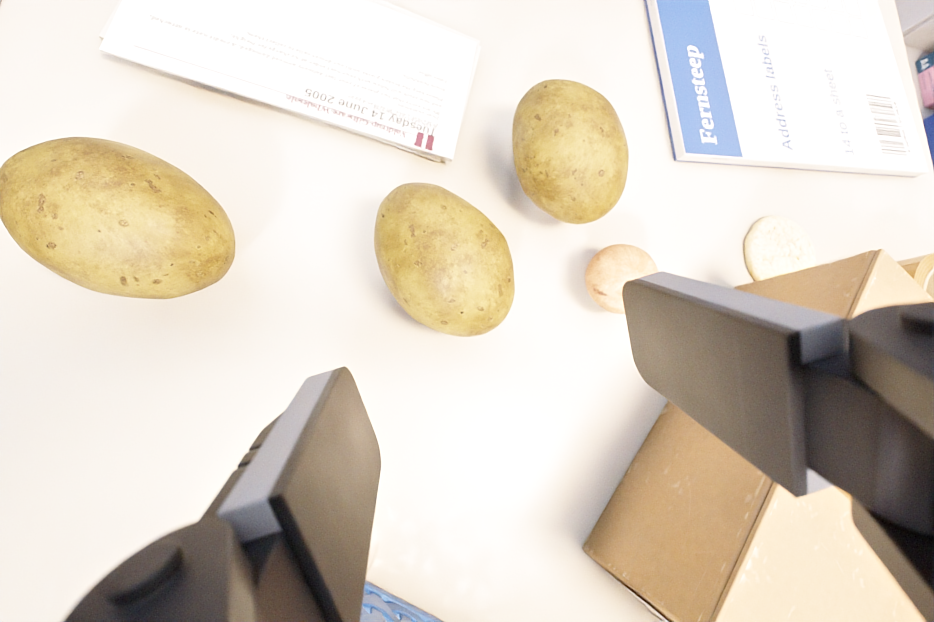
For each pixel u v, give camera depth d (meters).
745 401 0.053
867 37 0.426
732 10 0.378
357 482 0.062
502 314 0.222
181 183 0.187
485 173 0.292
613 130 0.239
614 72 0.342
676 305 0.062
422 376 0.253
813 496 0.190
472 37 0.302
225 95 0.254
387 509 0.234
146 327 0.220
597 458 0.273
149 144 0.237
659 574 0.202
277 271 0.243
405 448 0.243
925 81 1.599
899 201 0.408
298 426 0.054
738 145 0.346
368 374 0.245
